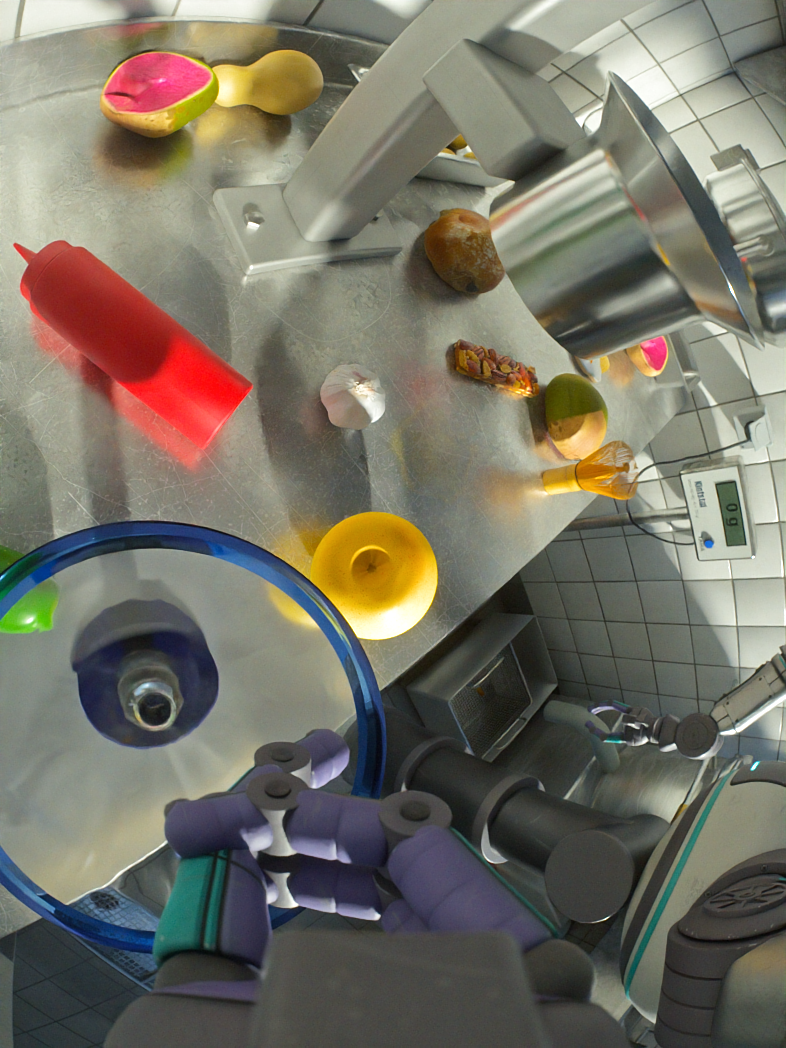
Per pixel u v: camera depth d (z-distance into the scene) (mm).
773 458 745
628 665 1341
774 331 352
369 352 363
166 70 204
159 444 264
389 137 210
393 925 53
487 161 167
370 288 369
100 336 204
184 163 270
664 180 101
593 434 476
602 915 253
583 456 502
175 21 177
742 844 182
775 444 729
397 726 625
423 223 417
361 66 308
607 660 1407
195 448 278
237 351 298
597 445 490
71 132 206
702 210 175
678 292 145
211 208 285
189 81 216
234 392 244
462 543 405
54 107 190
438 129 210
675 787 881
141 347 214
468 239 376
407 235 401
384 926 54
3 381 203
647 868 251
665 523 1045
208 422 241
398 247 375
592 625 1398
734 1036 53
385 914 55
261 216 290
